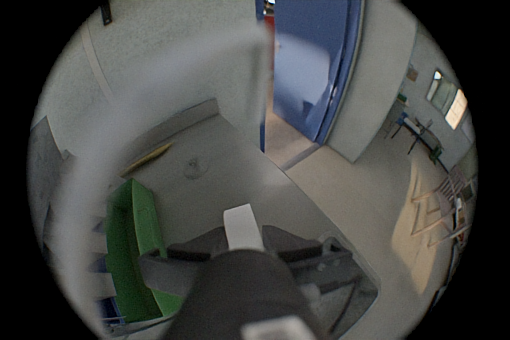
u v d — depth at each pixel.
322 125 1.272
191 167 0.279
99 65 0.107
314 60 0.879
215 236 0.116
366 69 0.618
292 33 0.847
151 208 0.213
